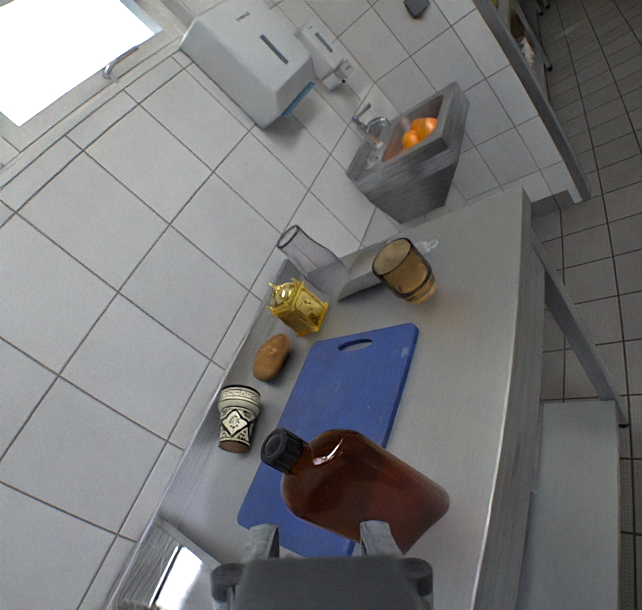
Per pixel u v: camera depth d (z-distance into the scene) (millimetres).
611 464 800
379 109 1556
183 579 578
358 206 1304
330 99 1349
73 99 797
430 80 1490
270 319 952
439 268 638
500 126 1524
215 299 889
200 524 650
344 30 1452
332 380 639
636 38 2026
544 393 1237
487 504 340
